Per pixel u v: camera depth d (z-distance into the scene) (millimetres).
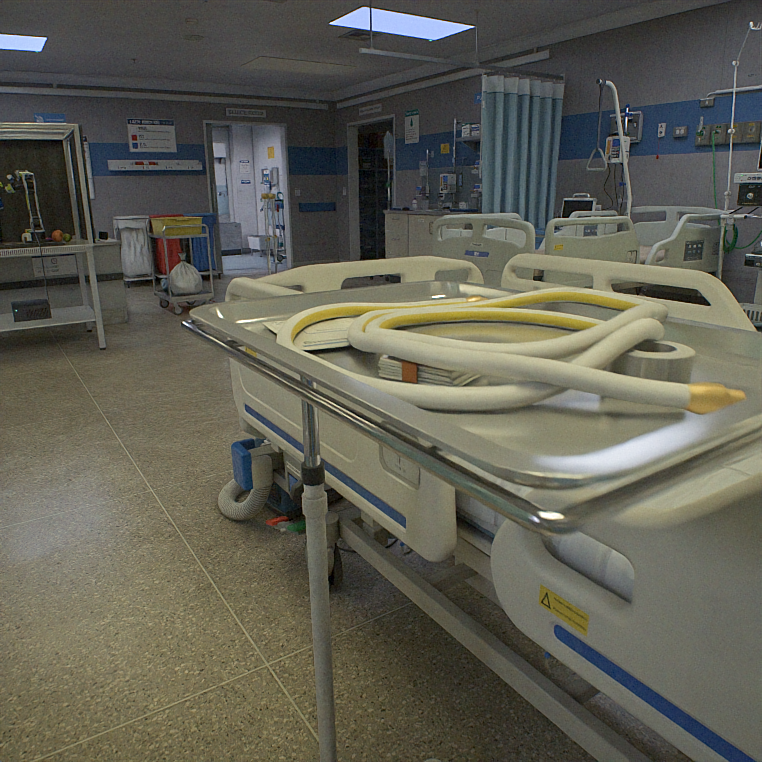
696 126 4802
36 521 2136
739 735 554
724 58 4521
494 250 3696
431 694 1372
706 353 476
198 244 8243
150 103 7882
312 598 847
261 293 1338
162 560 1902
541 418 348
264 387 1426
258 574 1828
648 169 5220
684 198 4998
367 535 1603
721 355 467
